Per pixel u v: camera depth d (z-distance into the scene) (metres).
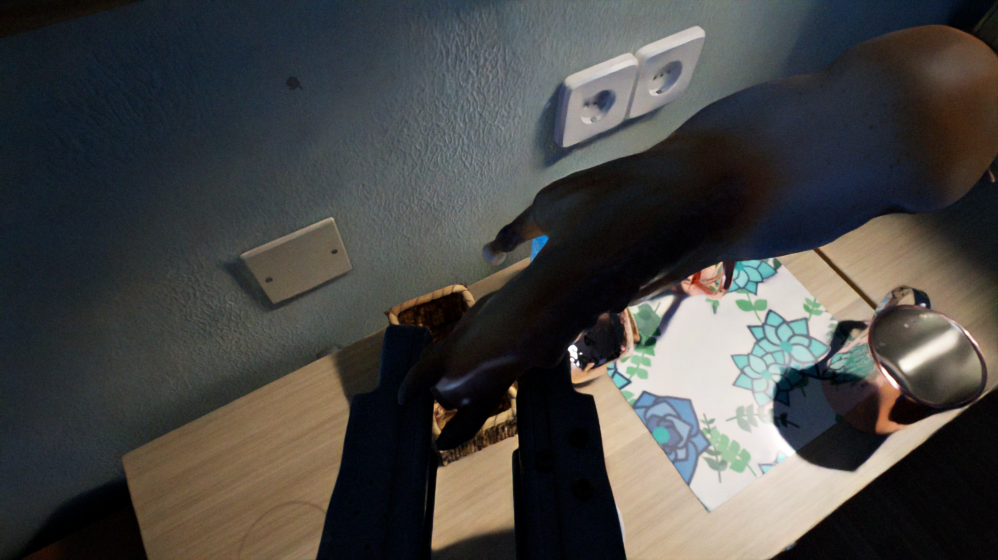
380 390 0.125
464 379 0.115
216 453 0.562
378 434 0.116
